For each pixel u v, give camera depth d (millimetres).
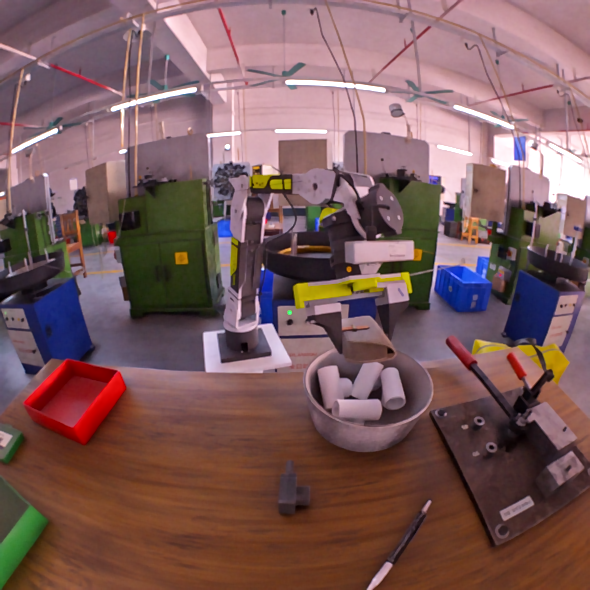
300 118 7739
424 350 1935
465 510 227
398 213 360
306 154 2226
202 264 2339
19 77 1758
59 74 3335
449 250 4970
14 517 159
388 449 349
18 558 114
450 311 2514
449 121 7538
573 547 112
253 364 736
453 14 1882
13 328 1331
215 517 255
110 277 3672
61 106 4421
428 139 7931
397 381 411
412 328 2248
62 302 1584
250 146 8069
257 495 290
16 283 1184
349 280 378
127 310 2631
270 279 2747
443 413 377
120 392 443
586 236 2430
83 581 130
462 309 2466
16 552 116
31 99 3766
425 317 2421
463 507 232
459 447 315
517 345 1279
